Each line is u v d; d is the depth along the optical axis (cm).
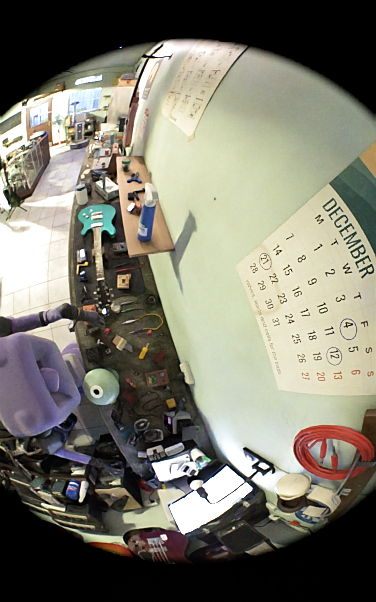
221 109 18.3
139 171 73.1
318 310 19.0
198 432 86.2
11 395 25.8
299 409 23.3
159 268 92.8
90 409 126.9
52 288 148.2
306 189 15.1
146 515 39.2
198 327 61.0
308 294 20.2
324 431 12.7
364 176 6.4
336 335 16.5
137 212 63.4
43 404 32.7
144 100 52.4
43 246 153.8
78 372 92.7
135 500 50.3
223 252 37.2
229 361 45.7
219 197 32.4
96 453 97.4
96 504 34.6
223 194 30.9
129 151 123.4
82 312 64.1
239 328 38.3
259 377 34.3
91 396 51.1
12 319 41.4
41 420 29.1
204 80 13.3
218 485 48.6
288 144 13.3
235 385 45.1
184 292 65.7
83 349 81.8
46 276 148.1
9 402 24.0
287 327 25.1
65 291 153.8
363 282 11.8
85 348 82.5
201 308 55.0
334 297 16.2
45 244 155.5
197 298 56.0
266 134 15.1
